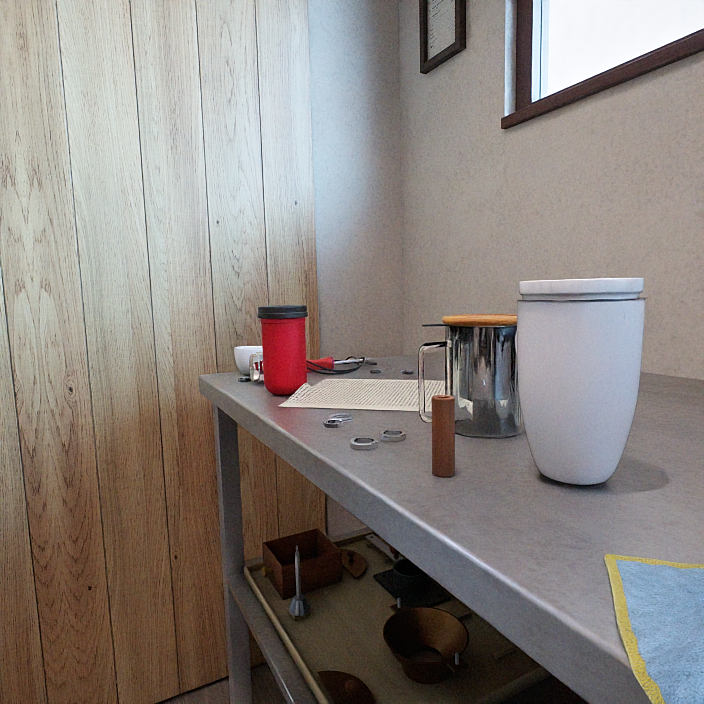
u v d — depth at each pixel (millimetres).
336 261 1362
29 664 1061
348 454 456
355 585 903
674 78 772
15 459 1014
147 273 1097
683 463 412
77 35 997
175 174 1105
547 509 333
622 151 853
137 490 1130
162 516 1161
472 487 373
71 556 1079
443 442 390
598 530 303
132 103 1053
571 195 947
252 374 813
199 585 1217
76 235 1071
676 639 198
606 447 350
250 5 1146
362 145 1366
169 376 1139
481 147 1144
